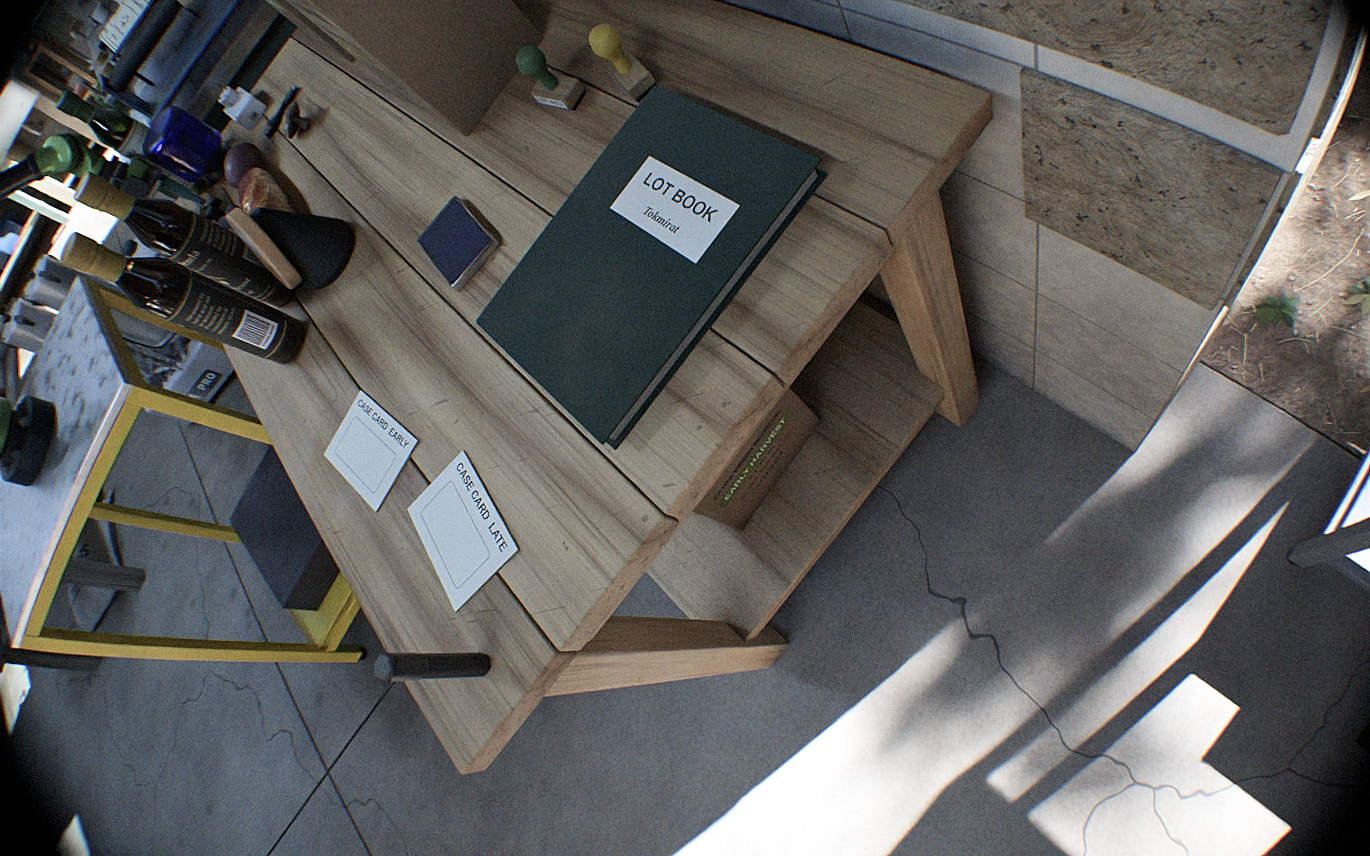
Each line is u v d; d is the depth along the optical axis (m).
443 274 0.716
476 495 0.616
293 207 0.918
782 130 0.587
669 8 0.702
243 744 1.822
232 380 2.387
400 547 0.644
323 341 0.803
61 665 2.207
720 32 0.657
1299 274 1.032
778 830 1.153
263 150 1.052
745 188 0.556
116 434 1.018
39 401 1.111
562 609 0.544
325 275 0.812
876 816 1.092
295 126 0.995
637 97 0.670
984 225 0.784
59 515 0.991
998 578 1.121
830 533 1.052
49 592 1.018
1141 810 0.928
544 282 0.627
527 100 0.761
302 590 1.546
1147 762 0.945
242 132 1.120
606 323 0.580
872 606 1.198
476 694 0.557
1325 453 0.947
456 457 0.641
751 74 0.623
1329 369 0.975
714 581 1.111
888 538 1.220
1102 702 0.998
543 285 0.627
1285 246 1.053
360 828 1.551
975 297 0.999
